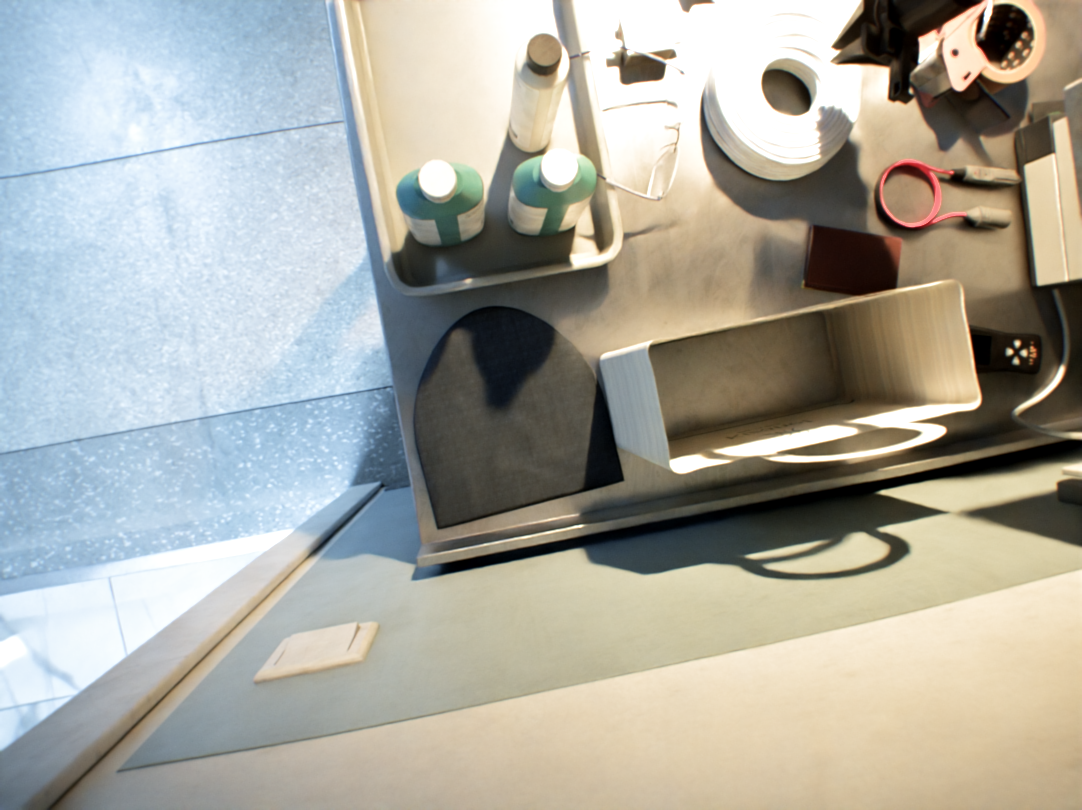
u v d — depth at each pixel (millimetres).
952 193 835
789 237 817
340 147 1613
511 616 576
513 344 782
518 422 786
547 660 475
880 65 671
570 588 623
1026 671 350
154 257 1582
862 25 632
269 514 1627
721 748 337
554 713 402
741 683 399
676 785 314
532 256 787
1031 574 471
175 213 1583
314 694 484
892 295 682
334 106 1609
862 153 822
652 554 687
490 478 784
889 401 725
